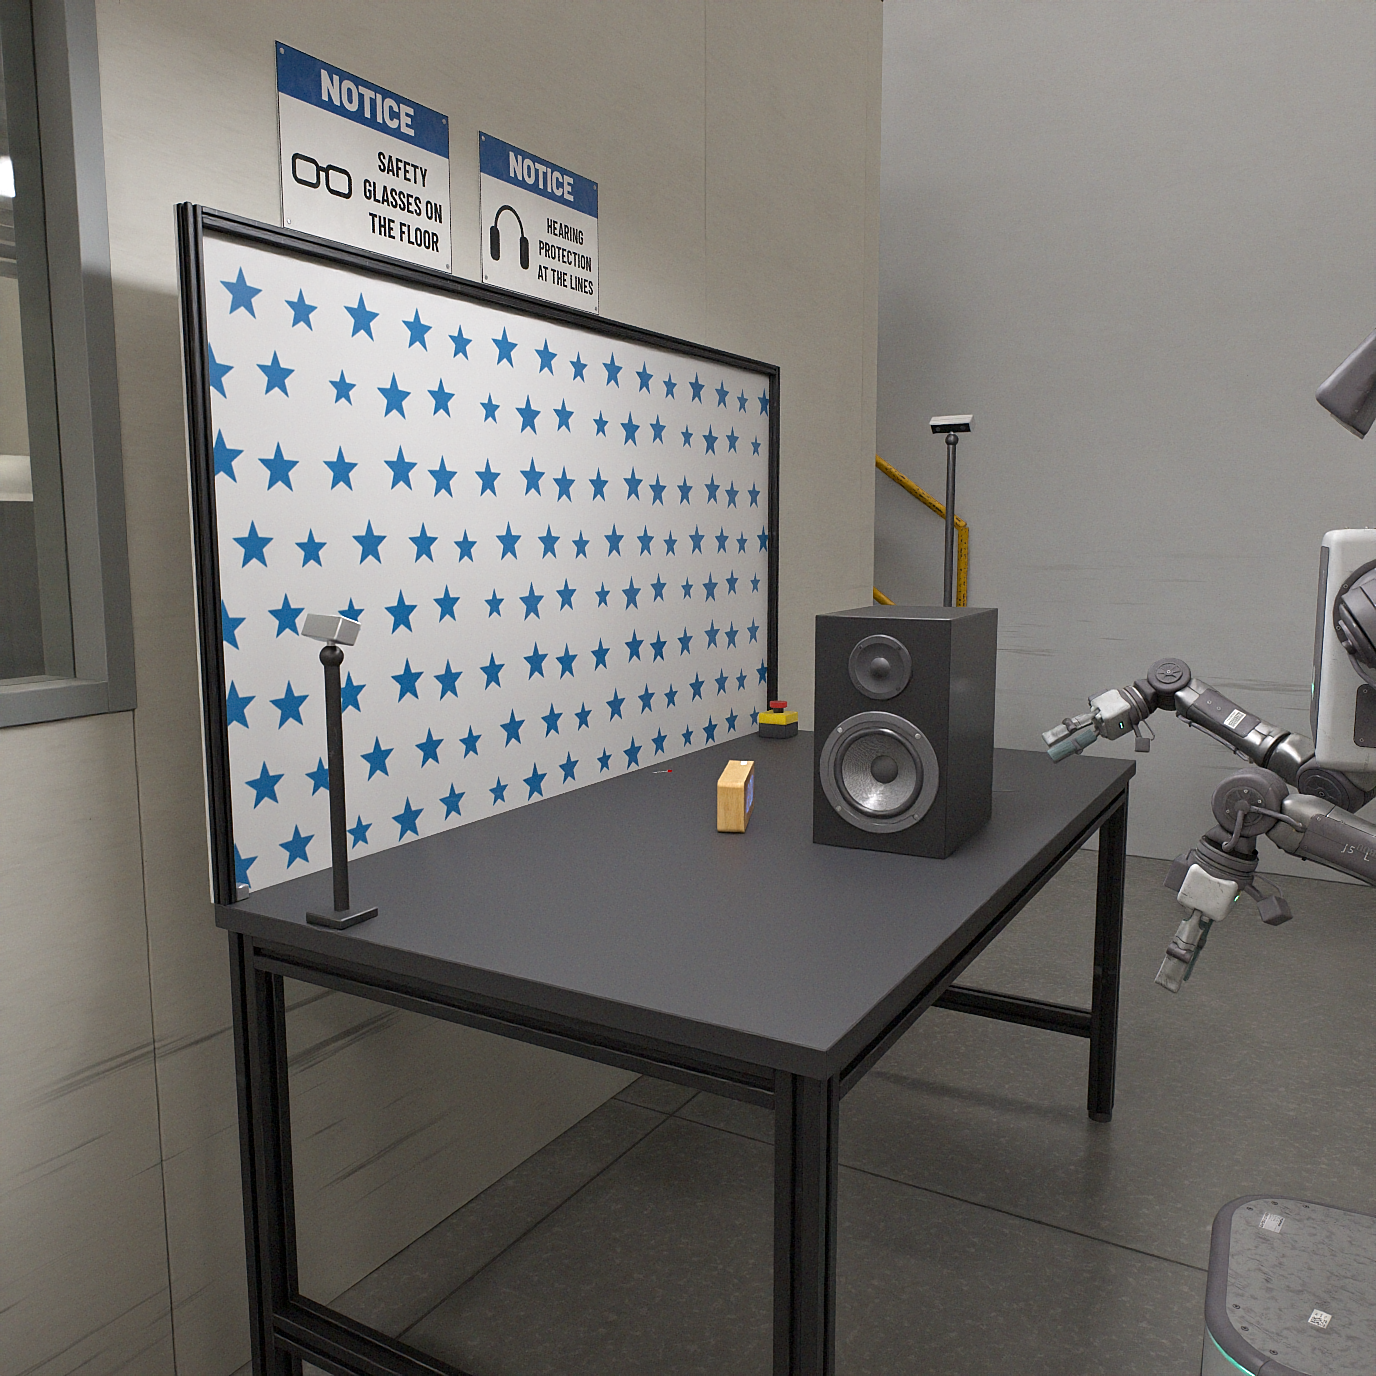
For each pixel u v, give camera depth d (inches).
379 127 70.77
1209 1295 58.43
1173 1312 72.46
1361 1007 119.15
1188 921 51.35
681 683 95.32
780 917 55.22
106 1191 59.61
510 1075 87.97
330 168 67.76
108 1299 60.08
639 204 95.48
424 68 73.83
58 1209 57.42
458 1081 82.85
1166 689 76.76
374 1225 76.48
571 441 80.39
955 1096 100.59
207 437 54.66
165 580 60.37
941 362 182.50
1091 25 166.15
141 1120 61.11
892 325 185.86
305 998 70.23
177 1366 64.04
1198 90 160.15
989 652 71.46
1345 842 47.67
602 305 91.94
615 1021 45.55
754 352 114.17
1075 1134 94.12
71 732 56.50
